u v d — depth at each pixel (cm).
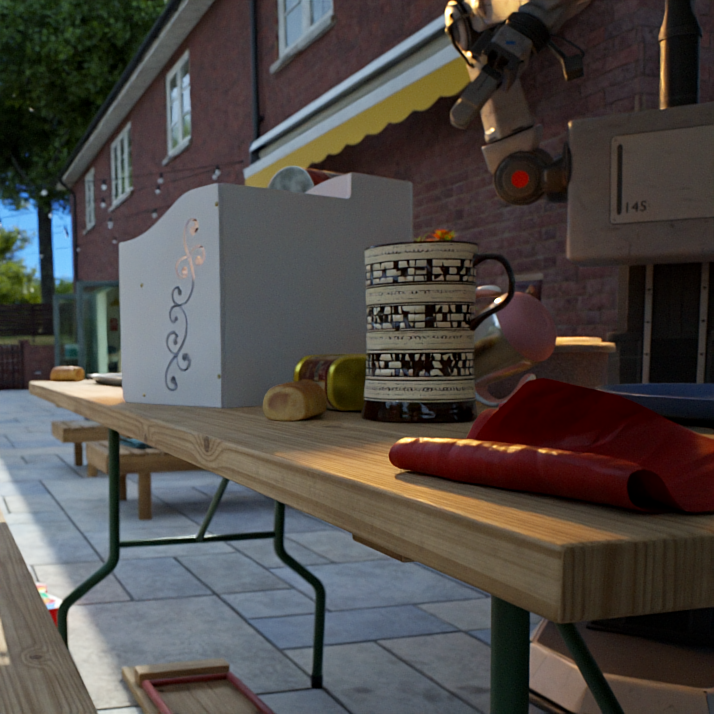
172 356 101.3
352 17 619.0
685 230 130.8
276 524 193.5
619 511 31.9
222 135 929.3
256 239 95.2
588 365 94.5
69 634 250.9
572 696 141.9
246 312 95.4
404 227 108.4
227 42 892.8
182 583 302.0
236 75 873.2
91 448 451.5
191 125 1040.7
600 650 150.9
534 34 110.8
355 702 194.5
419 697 195.3
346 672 213.1
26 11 1926.7
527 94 435.7
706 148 127.4
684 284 147.0
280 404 76.0
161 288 101.9
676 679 135.6
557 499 34.8
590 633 160.1
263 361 97.5
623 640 155.3
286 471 50.2
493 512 32.6
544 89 422.2
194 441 69.0
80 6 2006.8
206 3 934.7
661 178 131.8
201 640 241.6
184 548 355.2
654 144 131.7
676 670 139.4
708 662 142.0
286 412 75.8
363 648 229.7
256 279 95.8
